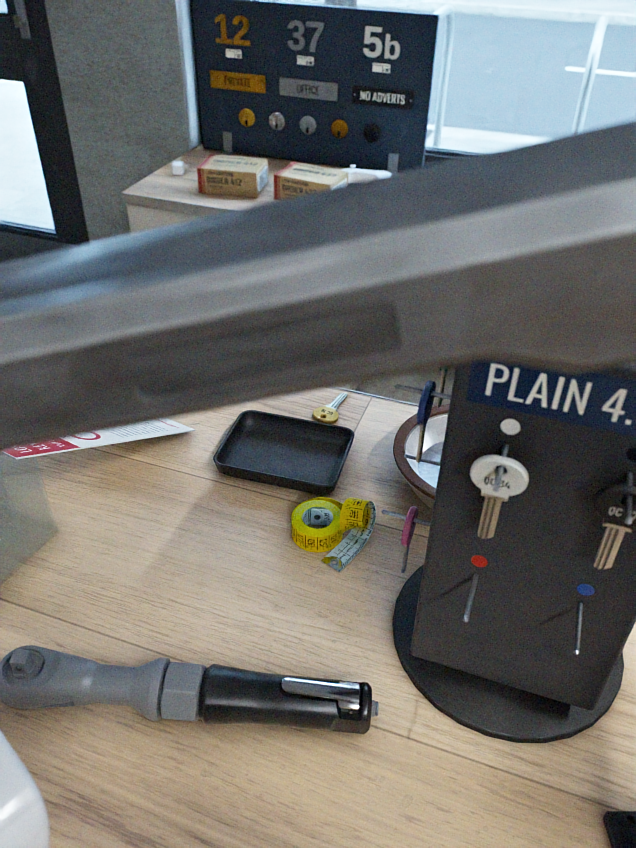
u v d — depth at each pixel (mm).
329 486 646
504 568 417
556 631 433
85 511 639
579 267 148
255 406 767
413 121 2048
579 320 156
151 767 459
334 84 2060
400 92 2012
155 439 720
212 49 2124
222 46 2109
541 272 149
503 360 169
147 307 157
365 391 2211
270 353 161
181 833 429
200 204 1945
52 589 570
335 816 438
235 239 167
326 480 672
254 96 2163
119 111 2310
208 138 2292
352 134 2129
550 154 164
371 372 164
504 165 165
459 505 401
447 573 436
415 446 688
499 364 341
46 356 161
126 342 159
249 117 2198
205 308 155
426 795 449
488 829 433
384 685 508
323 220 164
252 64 2110
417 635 480
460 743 476
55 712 488
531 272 149
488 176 162
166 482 671
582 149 162
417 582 573
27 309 163
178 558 598
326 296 152
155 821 434
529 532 395
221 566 592
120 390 167
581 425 345
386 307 154
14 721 482
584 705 464
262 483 672
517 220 147
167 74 2184
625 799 449
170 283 157
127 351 160
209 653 526
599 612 412
